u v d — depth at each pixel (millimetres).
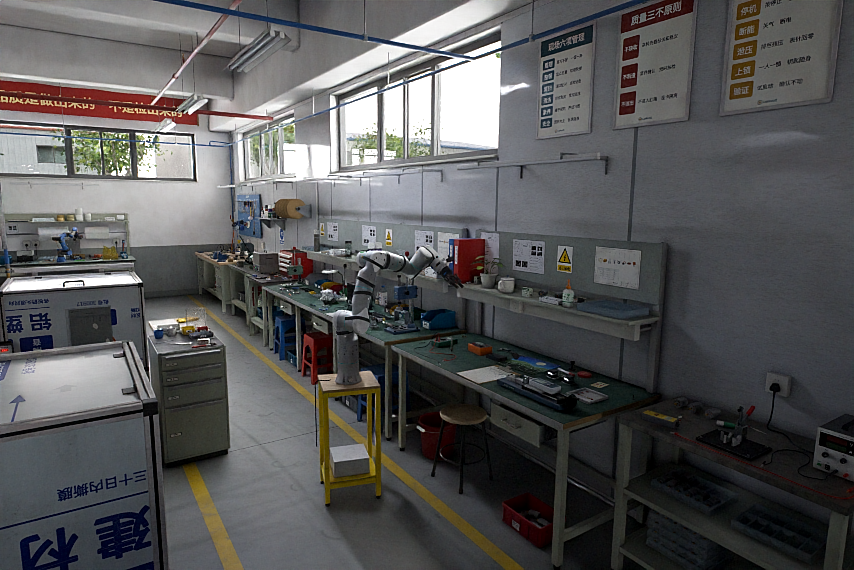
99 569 1171
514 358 3445
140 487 1195
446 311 4429
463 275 3855
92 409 1131
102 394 1251
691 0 2570
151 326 4185
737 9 2399
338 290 5784
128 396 1239
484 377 3085
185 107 6853
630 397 2796
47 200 8762
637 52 2831
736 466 2049
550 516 2966
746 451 2125
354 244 5785
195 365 3571
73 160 8993
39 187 8682
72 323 3162
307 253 6528
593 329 2938
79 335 3189
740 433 2210
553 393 2661
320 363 5867
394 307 4839
